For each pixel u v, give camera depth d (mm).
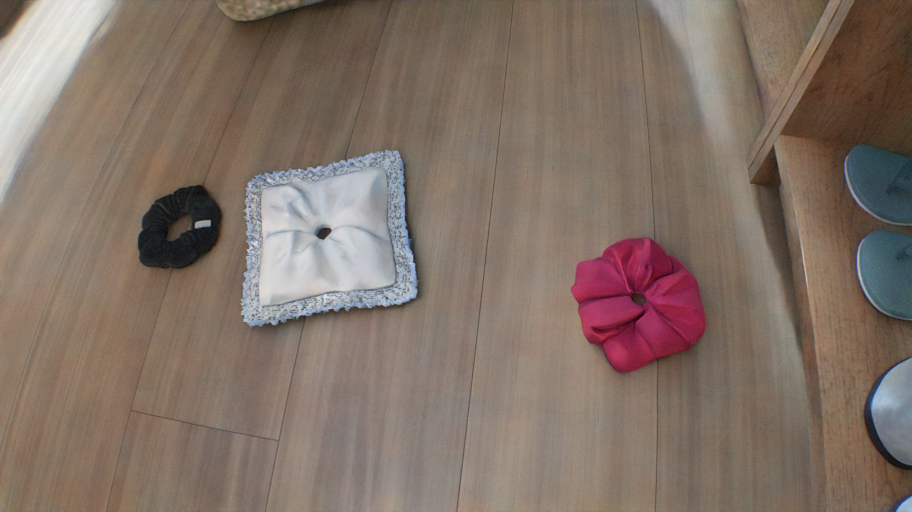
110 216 684
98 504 516
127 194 698
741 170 665
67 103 795
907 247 462
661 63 750
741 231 627
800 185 538
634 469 518
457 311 601
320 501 518
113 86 801
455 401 558
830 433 425
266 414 559
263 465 535
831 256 500
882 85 474
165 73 801
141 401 569
